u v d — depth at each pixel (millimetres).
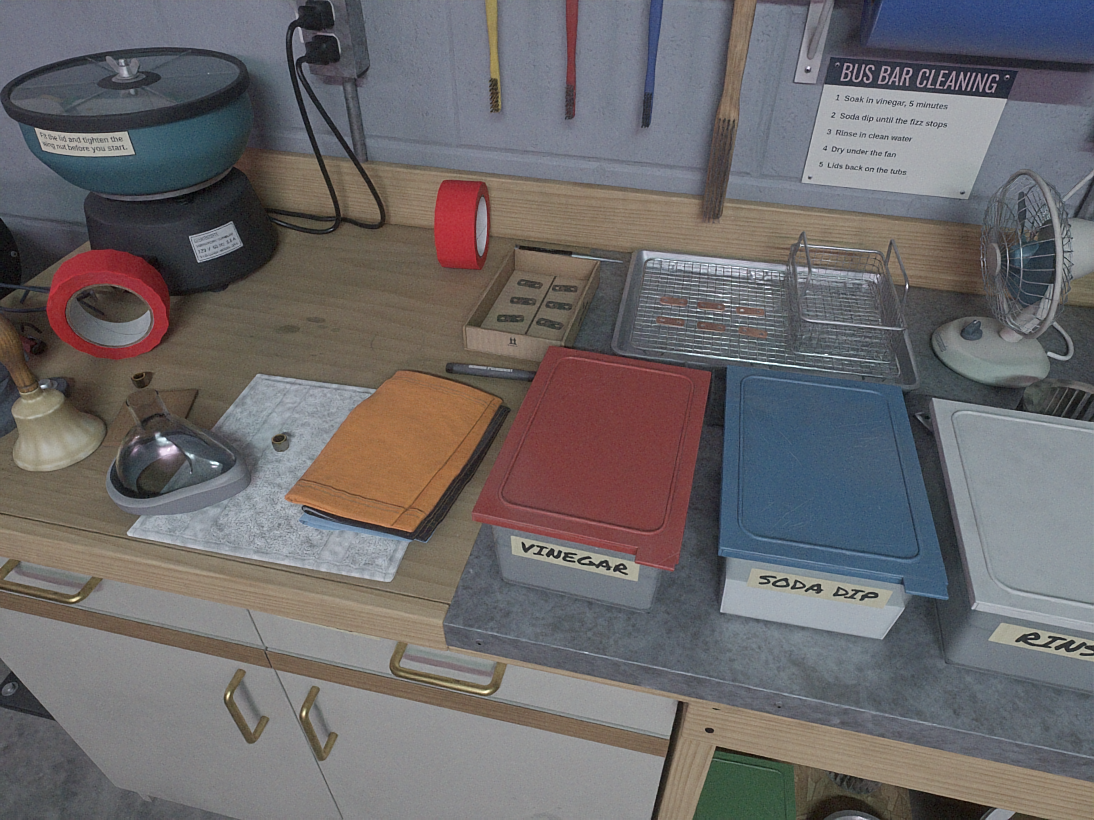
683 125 938
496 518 545
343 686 816
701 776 767
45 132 787
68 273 778
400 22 934
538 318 911
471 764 874
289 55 855
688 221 996
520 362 850
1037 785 574
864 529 540
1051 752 521
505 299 943
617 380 669
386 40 952
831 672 561
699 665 564
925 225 931
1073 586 505
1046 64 811
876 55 842
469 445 722
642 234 1023
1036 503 562
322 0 884
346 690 821
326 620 628
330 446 704
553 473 580
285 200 1115
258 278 982
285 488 690
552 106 959
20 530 655
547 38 907
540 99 957
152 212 893
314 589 612
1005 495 568
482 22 912
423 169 1038
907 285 784
